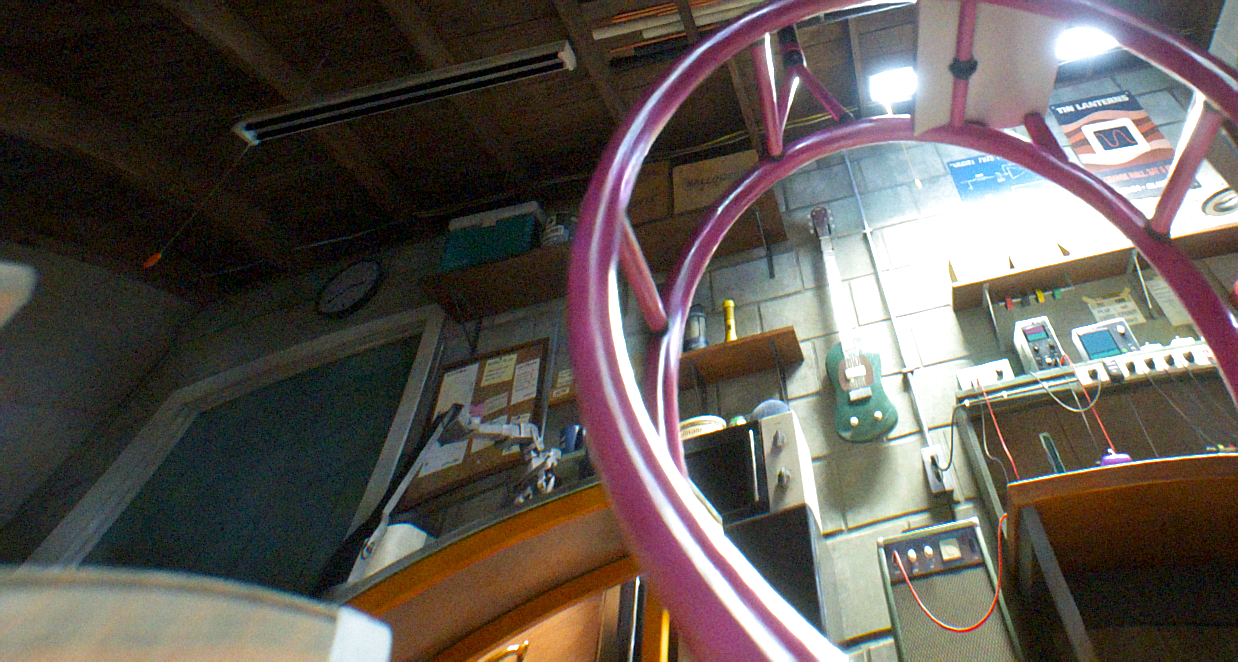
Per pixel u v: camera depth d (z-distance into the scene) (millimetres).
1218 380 2460
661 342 943
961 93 1131
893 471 2385
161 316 3343
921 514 2295
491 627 1769
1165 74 3502
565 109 3328
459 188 3556
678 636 481
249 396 3145
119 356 3225
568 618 1830
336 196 3443
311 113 2536
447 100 3172
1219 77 791
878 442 2457
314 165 3292
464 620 1732
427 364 2967
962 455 2388
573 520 1586
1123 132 3270
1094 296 2715
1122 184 3062
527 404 2760
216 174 3225
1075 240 2901
